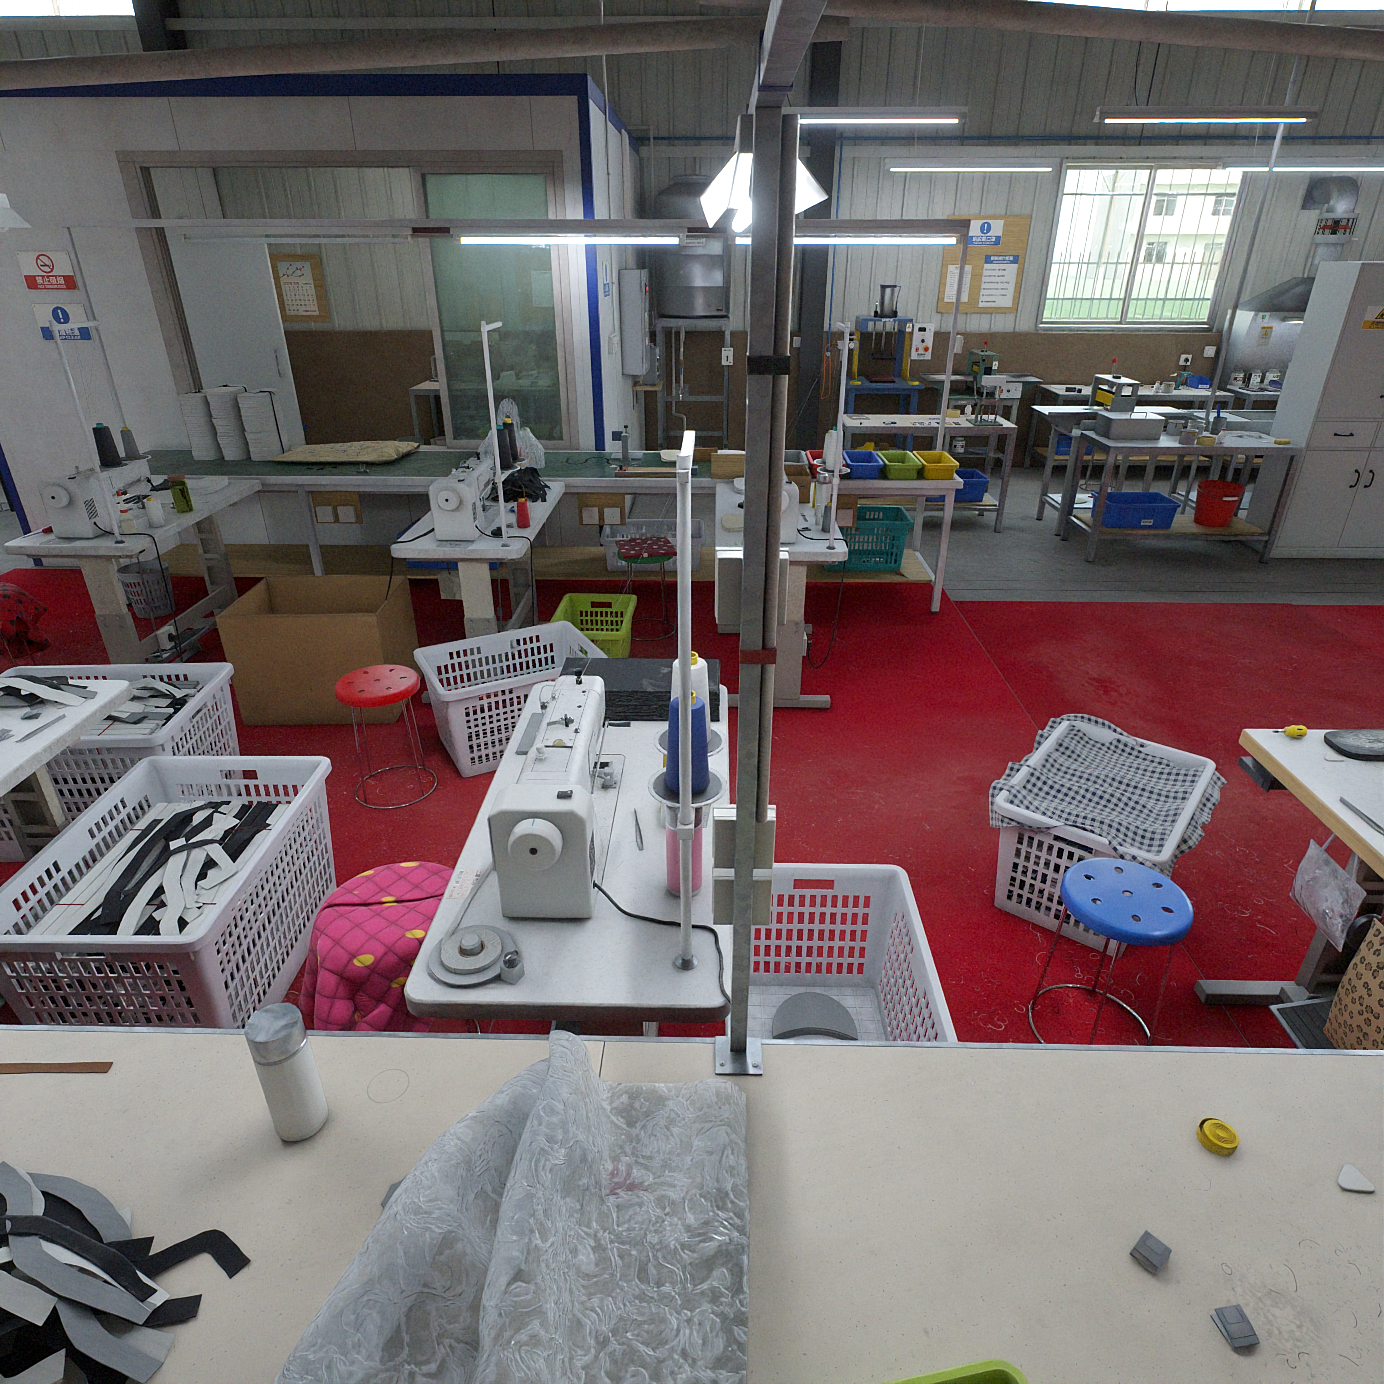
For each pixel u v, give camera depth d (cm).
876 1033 232.0
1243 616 499.0
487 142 463.5
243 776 346.0
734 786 339.9
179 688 308.0
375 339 806.6
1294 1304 100.9
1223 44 69.6
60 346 332.0
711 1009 142.2
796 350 802.7
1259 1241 107.3
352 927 197.9
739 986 125.9
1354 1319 99.5
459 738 335.7
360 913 202.7
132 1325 97.3
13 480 552.0
